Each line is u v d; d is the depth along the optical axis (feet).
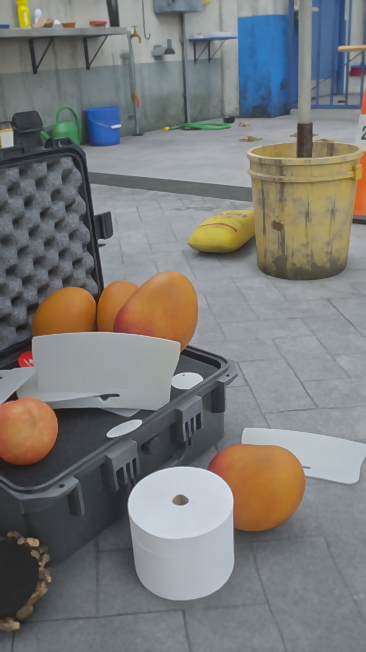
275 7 16.910
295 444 3.080
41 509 2.223
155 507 2.264
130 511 2.248
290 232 5.085
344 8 23.932
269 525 2.406
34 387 2.639
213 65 18.168
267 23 17.006
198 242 5.940
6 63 12.668
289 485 2.333
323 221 5.007
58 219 3.262
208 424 3.025
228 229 5.855
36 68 13.173
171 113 17.160
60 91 13.940
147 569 2.247
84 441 2.555
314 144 5.584
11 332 3.183
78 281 3.456
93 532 2.546
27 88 13.219
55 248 3.321
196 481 2.391
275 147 5.591
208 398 2.961
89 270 3.532
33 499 2.187
